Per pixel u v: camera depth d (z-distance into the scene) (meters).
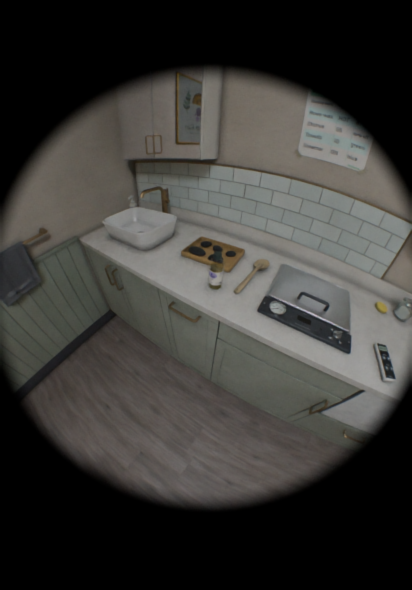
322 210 0.722
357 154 0.502
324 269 0.869
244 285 0.736
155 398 1.131
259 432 0.979
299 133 0.582
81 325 1.319
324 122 0.498
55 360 1.162
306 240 0.852
